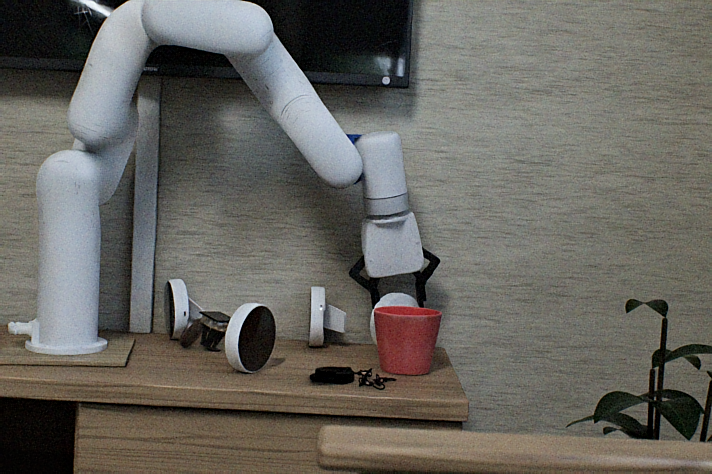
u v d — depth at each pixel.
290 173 1.753
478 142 1.750
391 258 1.646
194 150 1.750
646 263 1.764
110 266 1.764
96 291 1.534
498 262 1.764
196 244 1.761
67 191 1.477
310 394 1.362
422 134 1.749
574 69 1.742
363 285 1.668
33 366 1.436
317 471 1.381
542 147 1.751
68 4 1.667
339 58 1.674
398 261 1.649
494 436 0.887
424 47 1.739
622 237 1.761
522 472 0.838
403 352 1.501
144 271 1.746
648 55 1.740
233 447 1.379
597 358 1.775
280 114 1.541
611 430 1.545
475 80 1.743
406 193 1.631
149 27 1.428
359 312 1.769
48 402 1.769
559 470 0.838
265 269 1.764
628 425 1.518
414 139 1.749
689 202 1.757
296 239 1.761
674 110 1.747
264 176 1.753
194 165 1.752
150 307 1.751
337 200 1.756
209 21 1.435
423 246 1.762
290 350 1.667
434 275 1.765
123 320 1.770
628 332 1.772
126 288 1.766
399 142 1.609
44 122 1.747
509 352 1.775
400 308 1.590
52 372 1.403
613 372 1.777
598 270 1.765
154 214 1.740
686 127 1.749
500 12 1.735
